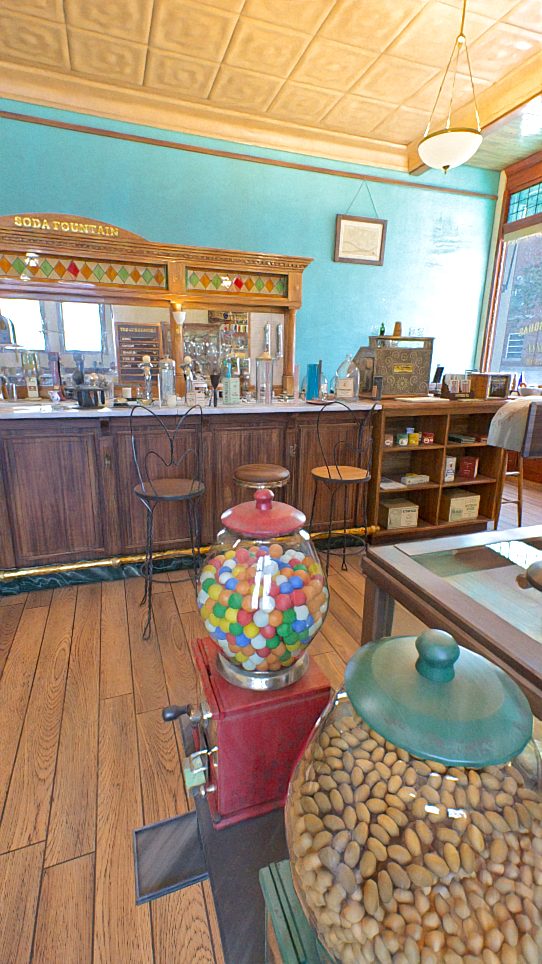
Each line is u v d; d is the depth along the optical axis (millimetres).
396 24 3521
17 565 2698
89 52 3889
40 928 1152
